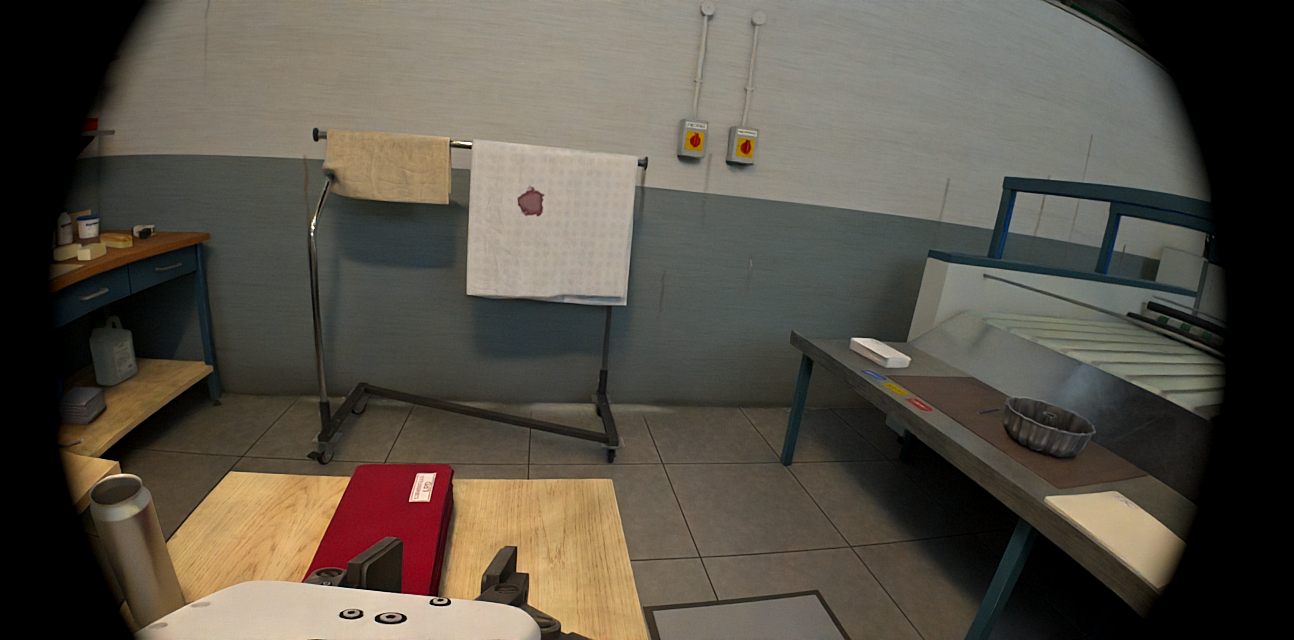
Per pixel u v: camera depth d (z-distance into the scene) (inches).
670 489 84.01
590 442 95.94
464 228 96.29
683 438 101.14
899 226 111.99
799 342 87.13
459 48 86.84
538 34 88.43
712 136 99.17
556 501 30.23
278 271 92.33
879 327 118.90
